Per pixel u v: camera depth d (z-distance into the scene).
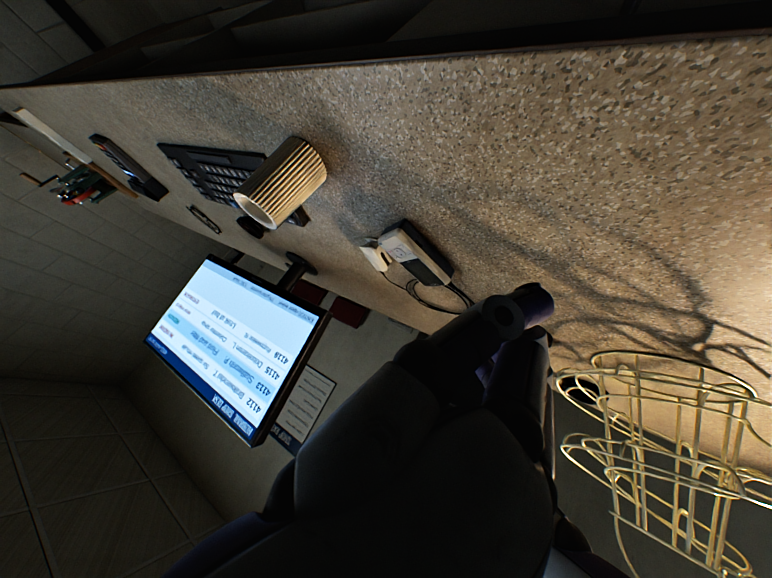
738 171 0.128
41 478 1.369
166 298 2.683
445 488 0.052
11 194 1.648
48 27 1.571
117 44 1.171
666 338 0.256
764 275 0.162
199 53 0.662
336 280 0.713
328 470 0.055
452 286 0.358
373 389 0.069
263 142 0.313
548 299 0.095
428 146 0.203
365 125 0.216
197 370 0.545
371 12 0.512
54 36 1.598
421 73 0.161
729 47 0.099
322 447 0.060
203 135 0.374
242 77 0.239
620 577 0.121
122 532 1.337
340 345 2.298
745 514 0.701
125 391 2.515
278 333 0.526
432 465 0.055
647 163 0.143
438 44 0.156
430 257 0.318
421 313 0.585
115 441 1.878
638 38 0.109
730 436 0.361
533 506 0.056
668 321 0.235
